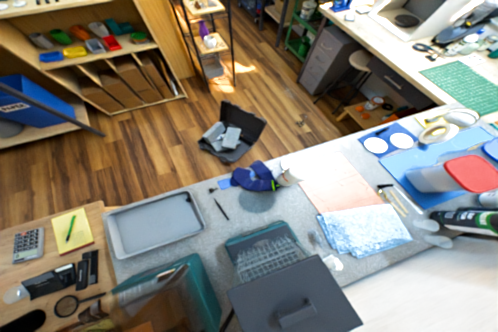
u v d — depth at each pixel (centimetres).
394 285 47.6
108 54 119.6
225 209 61.1
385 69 107.3
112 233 55.4
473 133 73.7
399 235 54.7
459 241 56.9
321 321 25.4
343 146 71.3
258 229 54.3
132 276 50.6
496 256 45.7
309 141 166.4
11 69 134.9
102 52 119.5
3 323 56.9
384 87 168.0
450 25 103.6
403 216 60.3
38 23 114.9
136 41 120.7
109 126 172.2
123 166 155.5
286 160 67.6
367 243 53.9
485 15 87.0
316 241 54.5
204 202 62.1
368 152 70.2
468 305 35.7
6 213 139.1
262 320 25.4
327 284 27.2
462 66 96.6
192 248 56.2
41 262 63.7
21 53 105.7
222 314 49.6
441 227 58.1
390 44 104.3
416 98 100.5
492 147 54.7
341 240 55.0
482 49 100.4
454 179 51.0
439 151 70.2
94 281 60.8
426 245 56.9
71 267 62.2
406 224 59.4
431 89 90.2
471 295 37.5
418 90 97.7
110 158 158.5
